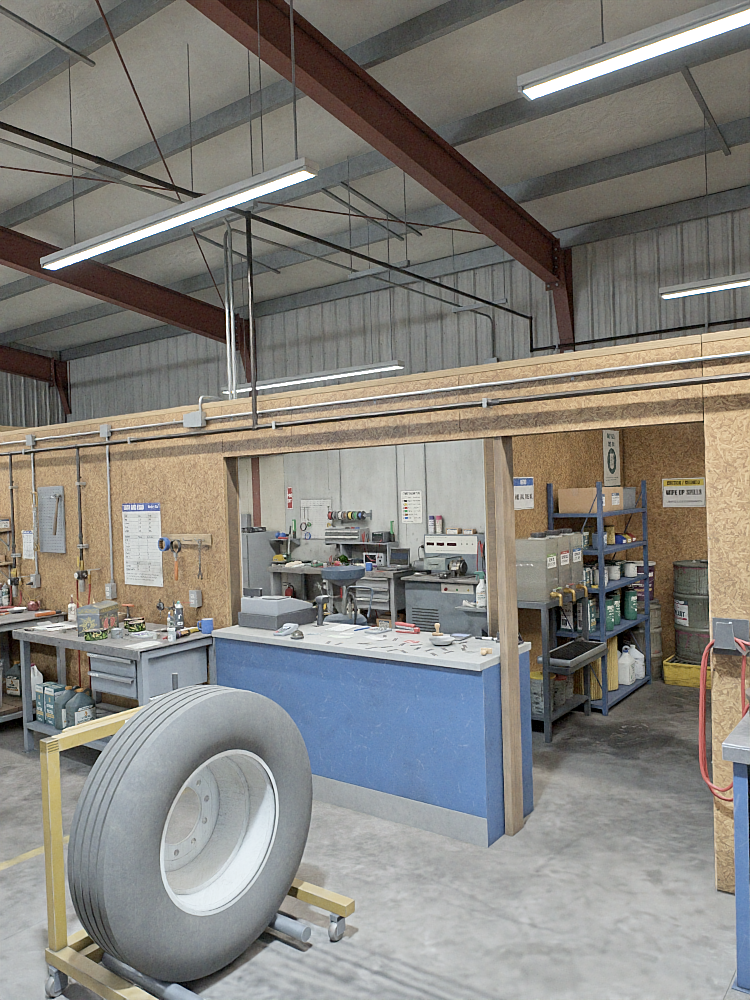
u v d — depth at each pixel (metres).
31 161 6.921
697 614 6.851
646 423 3.538
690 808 4.290
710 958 2.931
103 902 2.524
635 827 4.078
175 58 5.415
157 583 5.697
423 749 4.126
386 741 4.272
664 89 5.562
